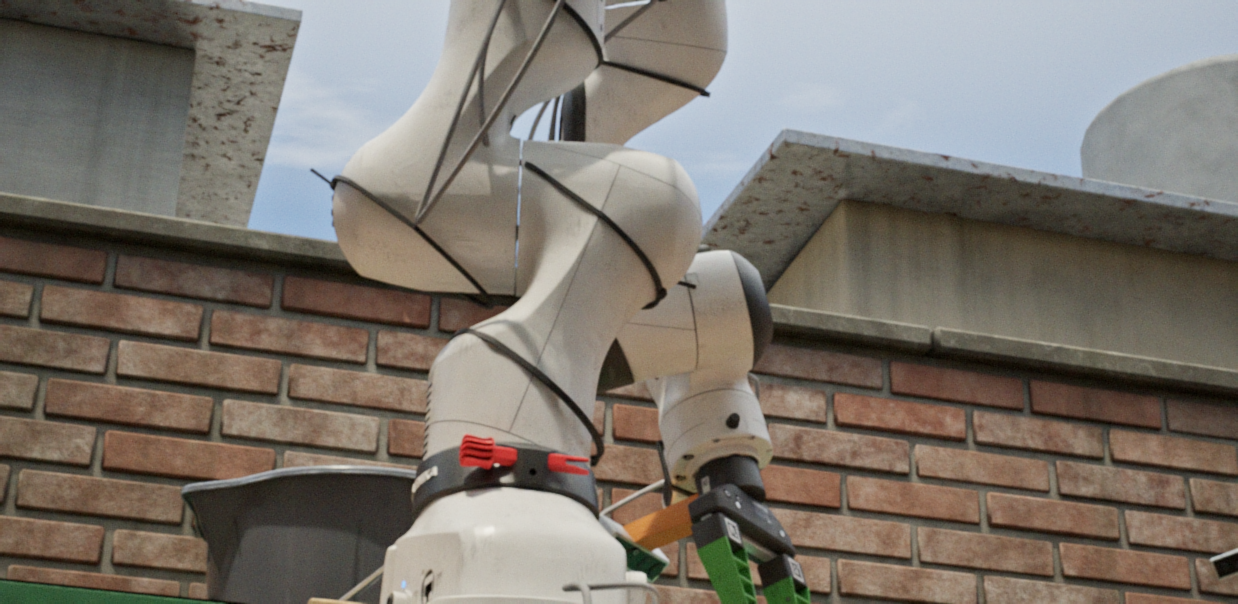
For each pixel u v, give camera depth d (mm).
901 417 3194
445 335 3034
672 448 1639
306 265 3003
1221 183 6688
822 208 4952
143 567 2749
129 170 5035
